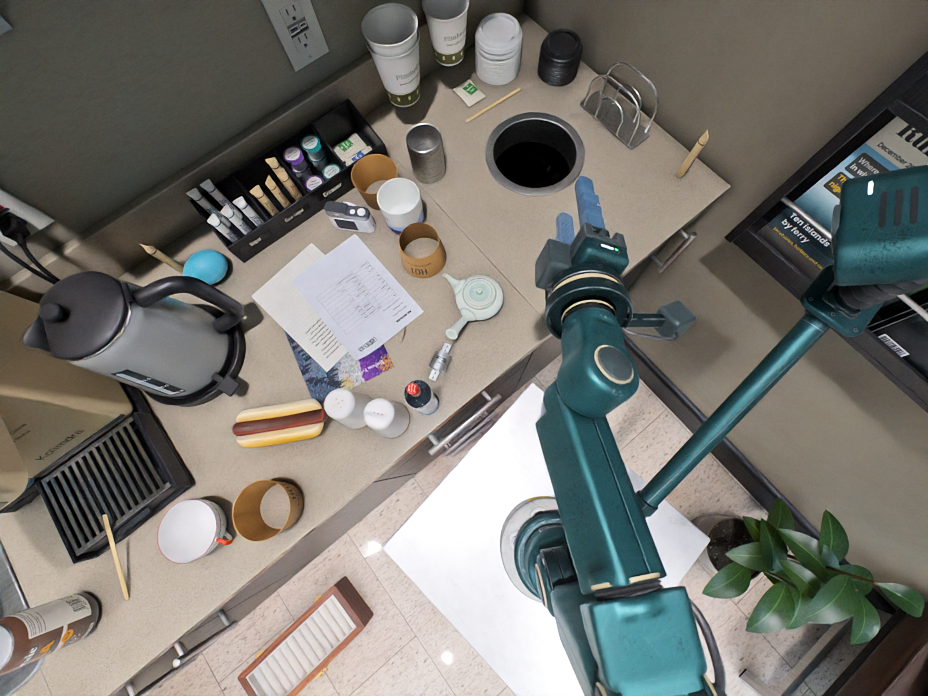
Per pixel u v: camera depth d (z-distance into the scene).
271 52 0.660
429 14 0.719
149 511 0.618
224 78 0.644
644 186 0.782
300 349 0.716
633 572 0.245
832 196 0.607
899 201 0.303
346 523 1.143
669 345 1.316
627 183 0.785
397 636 1.396
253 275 0.759
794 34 0.563
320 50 0.702
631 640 0.233
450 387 0.690
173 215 0.742
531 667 0.617
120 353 0.523
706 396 1.332
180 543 0.611
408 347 0.711
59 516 0.611
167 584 0.623
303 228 0.782
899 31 0.483
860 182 0.326
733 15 0.606
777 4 0.557
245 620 1.424
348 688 1.360
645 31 0.727
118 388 0.654
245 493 0.607
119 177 0.655
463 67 0.875
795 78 0.594
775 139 0.668
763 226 0.751
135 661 0.597
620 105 0.835
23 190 0.587
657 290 1.181
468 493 0.687
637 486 0.681
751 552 1.085
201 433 0.683
